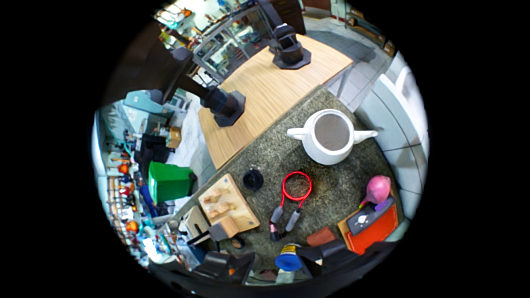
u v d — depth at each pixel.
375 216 0.119
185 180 1.375
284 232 0.254
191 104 2.086
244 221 0.294
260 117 0.440
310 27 1.088
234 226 0.295
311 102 0.275
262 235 0.279
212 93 0.372
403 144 0.084
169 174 1.210
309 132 0.197
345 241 0.162
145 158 1.530
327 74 0.336
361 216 0.149
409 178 0.071
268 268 0.241
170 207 2.206
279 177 0.288
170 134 1.841
